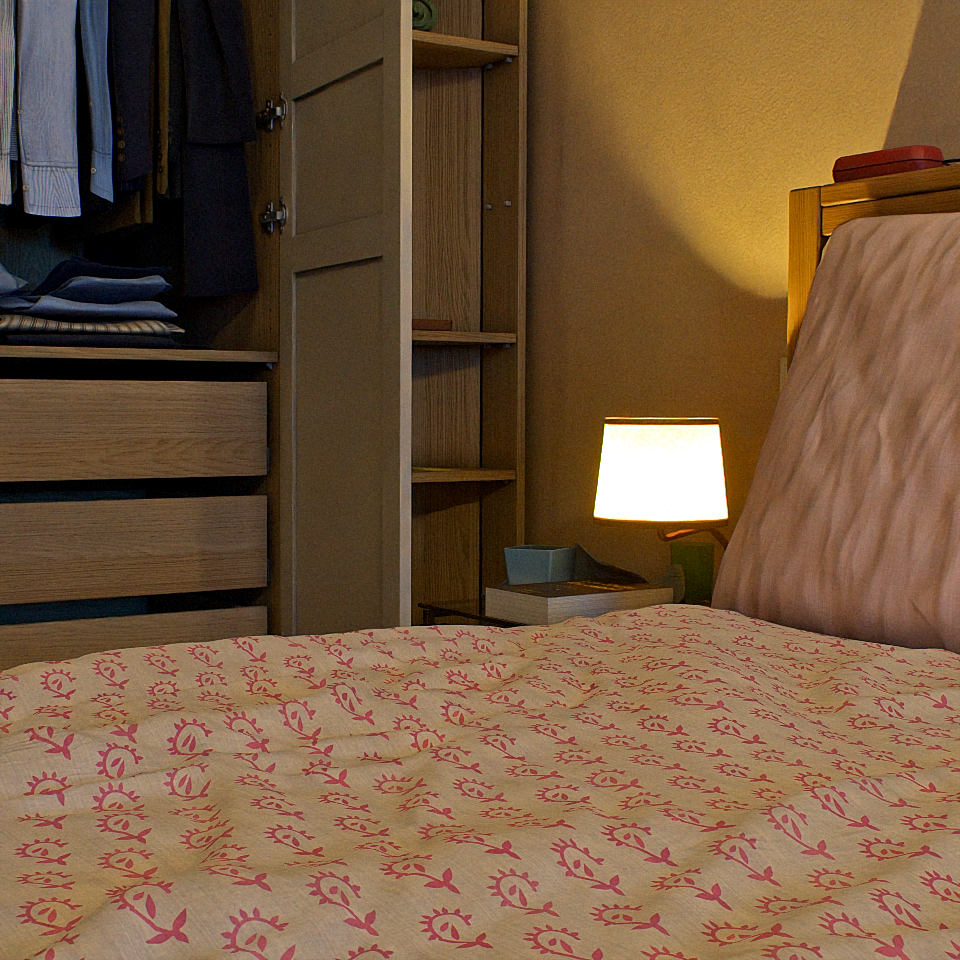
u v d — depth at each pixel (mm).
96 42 2549
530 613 2251
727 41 2541
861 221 2057
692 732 1162
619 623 1783
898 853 872
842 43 2335
